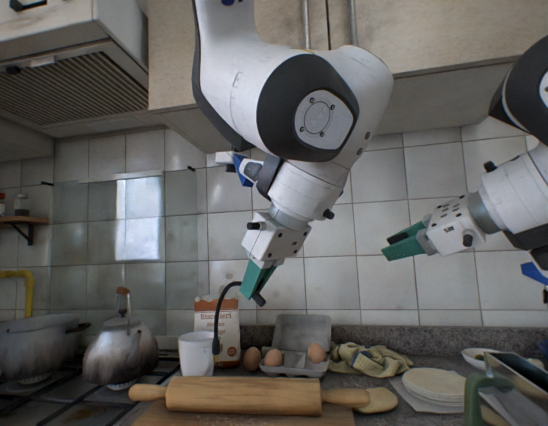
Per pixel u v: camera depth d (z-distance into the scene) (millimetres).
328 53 273
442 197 810
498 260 769
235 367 735
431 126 799
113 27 574
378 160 852
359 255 841
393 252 420
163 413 511
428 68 532
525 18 506
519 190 300
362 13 564
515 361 370
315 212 338
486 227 340
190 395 497
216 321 454
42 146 1036
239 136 302
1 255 1099
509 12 512
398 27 548
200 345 637
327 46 573
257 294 409
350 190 860
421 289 800
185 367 638
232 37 300
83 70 686
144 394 521
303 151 264
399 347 780
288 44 590
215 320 454
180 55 638
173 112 652
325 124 259
